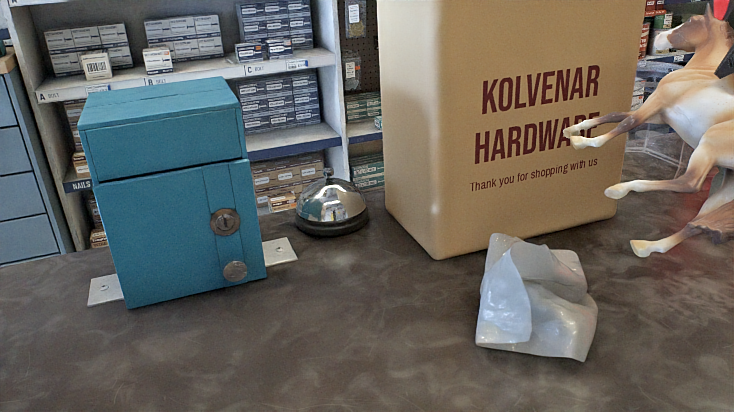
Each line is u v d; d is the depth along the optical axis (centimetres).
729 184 38.0
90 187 195.0
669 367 41.0
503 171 54.8
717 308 46.9
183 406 40.1
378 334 46.4
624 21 52.9
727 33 44.4
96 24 197.9
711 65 43.3
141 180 47.0
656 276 51.7
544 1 49.1
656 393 38.8
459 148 52.0
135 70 198.9
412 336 45.9
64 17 198.4
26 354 46.2
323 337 46.4
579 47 52.3
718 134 37.7
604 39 52.9
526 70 51.2
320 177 245.8
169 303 52.0
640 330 45.0
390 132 61.1
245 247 52.7
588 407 38.0
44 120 183.6
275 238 62.4
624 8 52.4
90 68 186.1
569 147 56.5
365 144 259.7
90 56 184.7
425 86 50.4
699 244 56.4
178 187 48.3
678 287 50.0
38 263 60.0
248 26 207.7
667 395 38.5
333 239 61.5
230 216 50.8
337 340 45.9
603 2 51.3
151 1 206.2
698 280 50.8
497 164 54.2
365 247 59.6
